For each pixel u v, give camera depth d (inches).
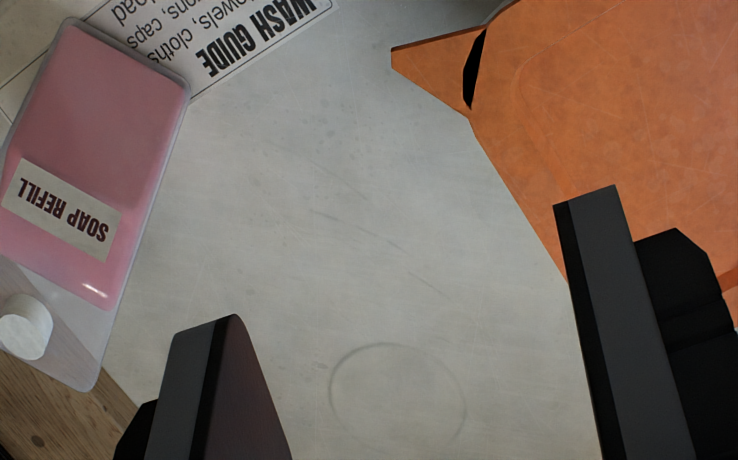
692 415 3.30
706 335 3.56
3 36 25.38
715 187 19.56
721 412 3.26
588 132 19.38
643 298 3.54
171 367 4.25
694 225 20.15
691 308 3.69
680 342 3.57
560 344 28.12
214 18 24.09
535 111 19.33
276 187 26.68
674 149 19.25
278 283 28.59
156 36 24.64
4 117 26.88
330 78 24.54
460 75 18.88
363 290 28.20
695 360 3.47
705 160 19.26
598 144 19.49
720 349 3.46
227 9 23.90
